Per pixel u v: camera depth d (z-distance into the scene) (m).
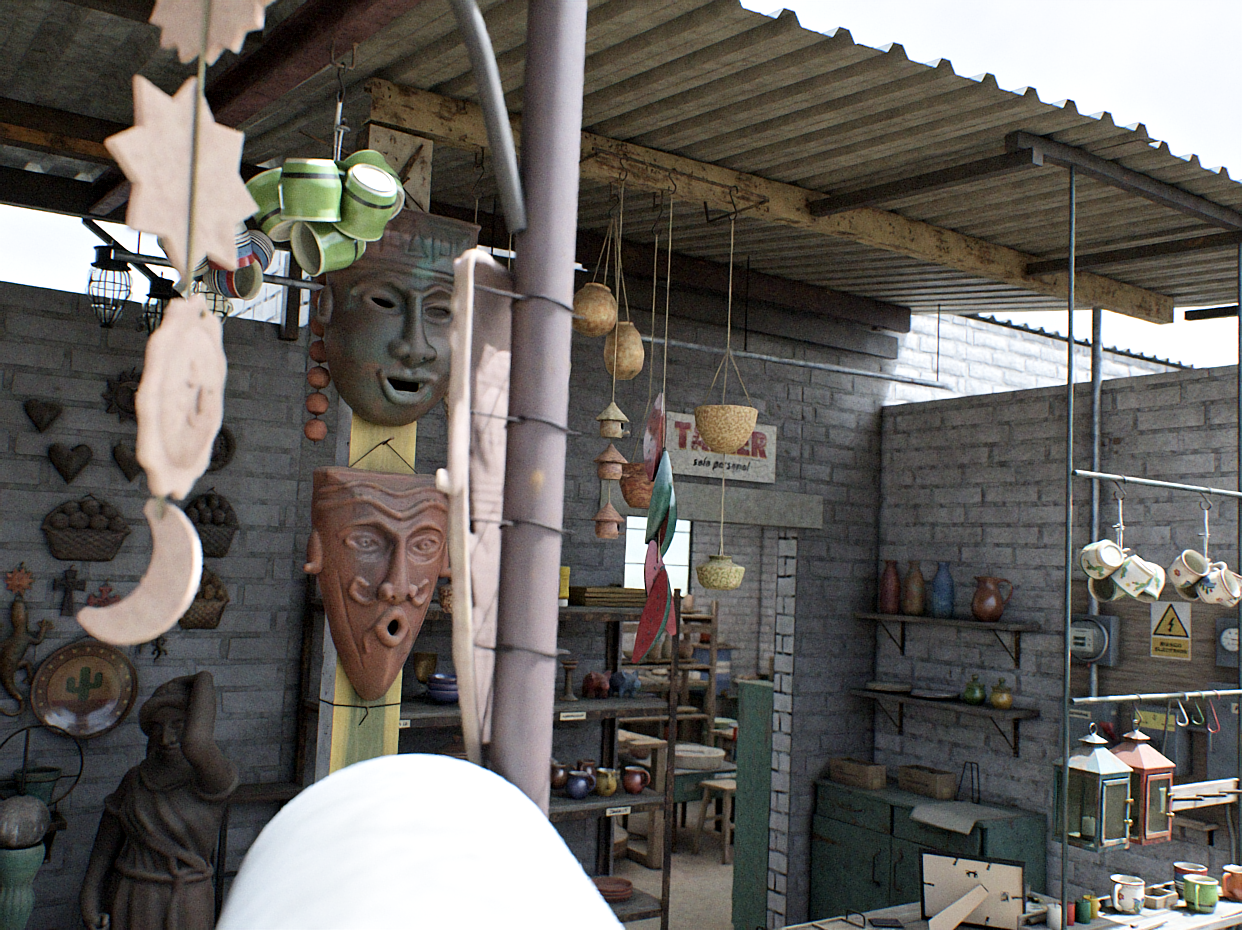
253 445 4.028
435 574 2.626
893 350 5.773
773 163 3.218
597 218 4.377
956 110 2.680
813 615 5.524
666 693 11.675
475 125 2.825
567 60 1.140
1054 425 5.011
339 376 2.556
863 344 5.652
